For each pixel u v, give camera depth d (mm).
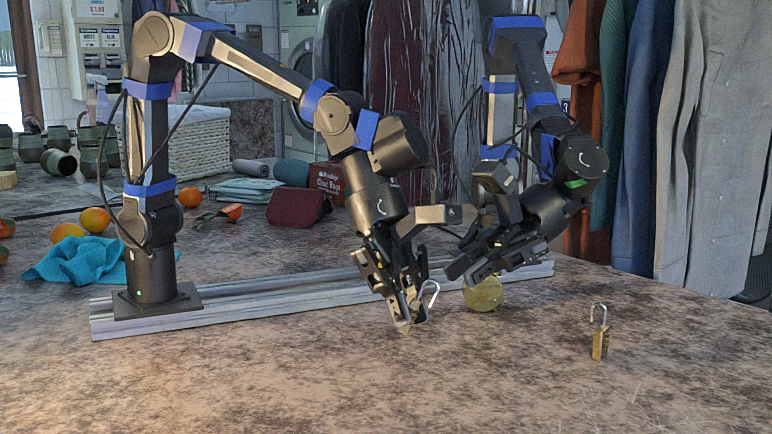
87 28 4497
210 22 975
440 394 887
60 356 995
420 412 844
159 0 4470
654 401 871
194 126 2183
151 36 955
